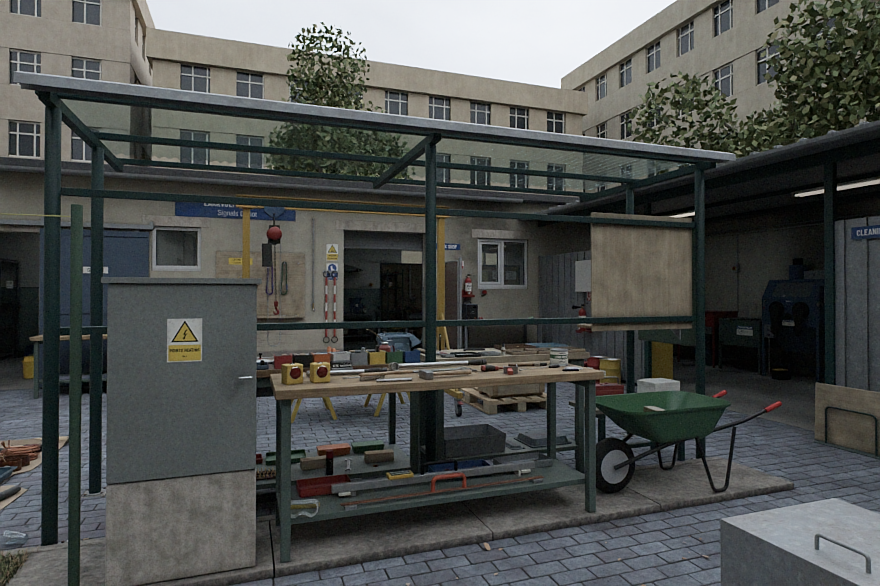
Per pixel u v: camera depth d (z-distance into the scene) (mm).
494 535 2876
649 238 4115
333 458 3678
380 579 2478
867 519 1801
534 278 9958
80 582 2375
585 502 3158
